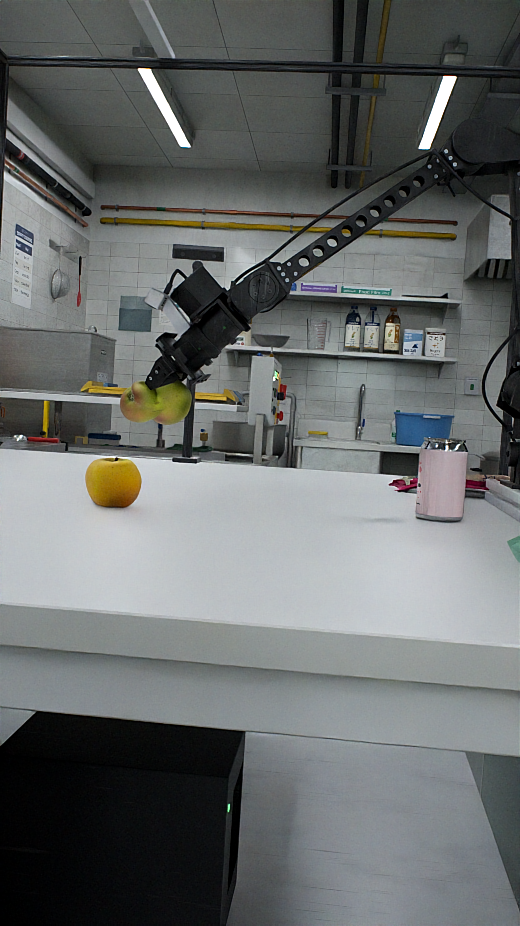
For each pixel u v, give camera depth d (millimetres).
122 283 6126
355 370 6036
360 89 4096
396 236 5966
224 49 3993
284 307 6050
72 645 597
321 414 6071
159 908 1262
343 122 4901
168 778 1250
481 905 1443
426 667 574
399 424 5470
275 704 596
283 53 3998
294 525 1098
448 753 2101
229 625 586
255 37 3843
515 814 2329
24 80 4537
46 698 611
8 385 4214
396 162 5611
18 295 4813
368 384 6035
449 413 6004
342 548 934
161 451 3564
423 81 4227
